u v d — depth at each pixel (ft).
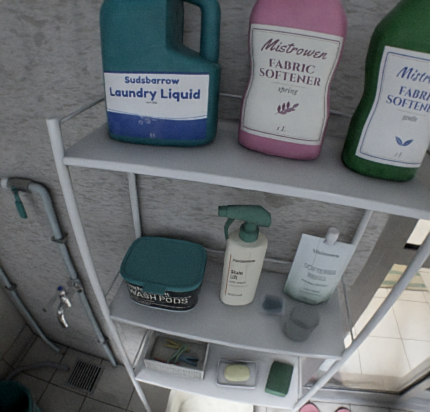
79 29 1.353
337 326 1.735
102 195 2.048
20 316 3.837
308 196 0.955
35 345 4.009
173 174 1.005
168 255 1.820
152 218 2.086
